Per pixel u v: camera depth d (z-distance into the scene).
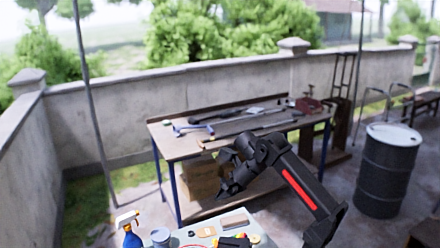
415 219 2.053
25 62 3.756
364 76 4.561
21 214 1.334
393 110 4.563
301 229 2.111
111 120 2.853
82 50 1.851
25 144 1.700
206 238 1.114
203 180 2.189
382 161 1.958
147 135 3.104
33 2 14.185
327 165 2.934
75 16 1.748
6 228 1.097
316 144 3.493
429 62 5.928
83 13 13.915
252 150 0.731
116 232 2.121
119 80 2.741
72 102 2.598
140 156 3.142
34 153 1.871
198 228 1.172
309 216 2.249
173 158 1.702
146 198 2.563
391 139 1.970
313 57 3.859
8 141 1.354
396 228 1.993
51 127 2.569
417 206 2.203
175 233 1.144
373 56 4.517
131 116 2.944
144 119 3.025
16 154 1.487
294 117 2.262
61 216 2.192
